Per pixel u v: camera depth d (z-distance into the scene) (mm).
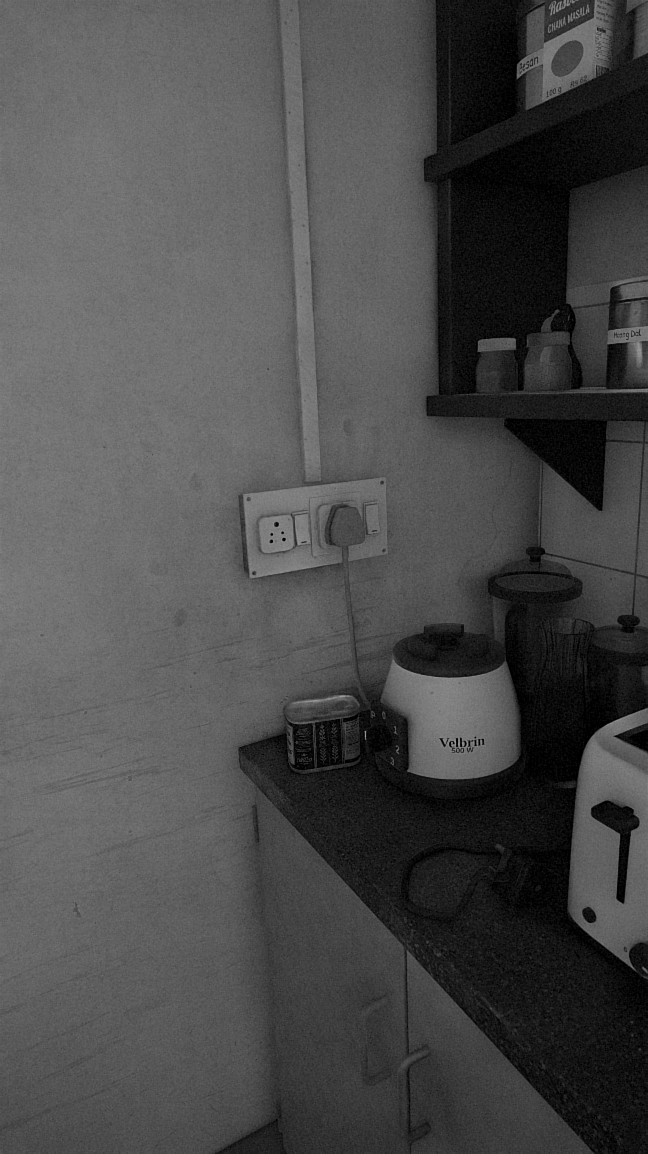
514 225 1078
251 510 987
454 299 1053
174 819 1060
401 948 755
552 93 831
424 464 1146
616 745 639
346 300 1025
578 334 1148
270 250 957
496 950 670
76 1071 1066
